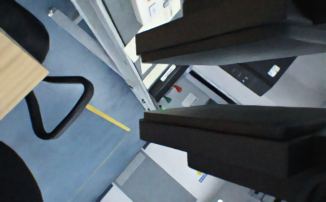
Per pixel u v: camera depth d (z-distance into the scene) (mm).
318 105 1770
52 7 1448
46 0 1394
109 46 863
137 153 7364
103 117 3264
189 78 2557
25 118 1954
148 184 7095
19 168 908
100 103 2897
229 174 51
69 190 4259
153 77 956
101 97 2811
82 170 4090
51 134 976
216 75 2147
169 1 567
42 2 1382
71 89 2205
